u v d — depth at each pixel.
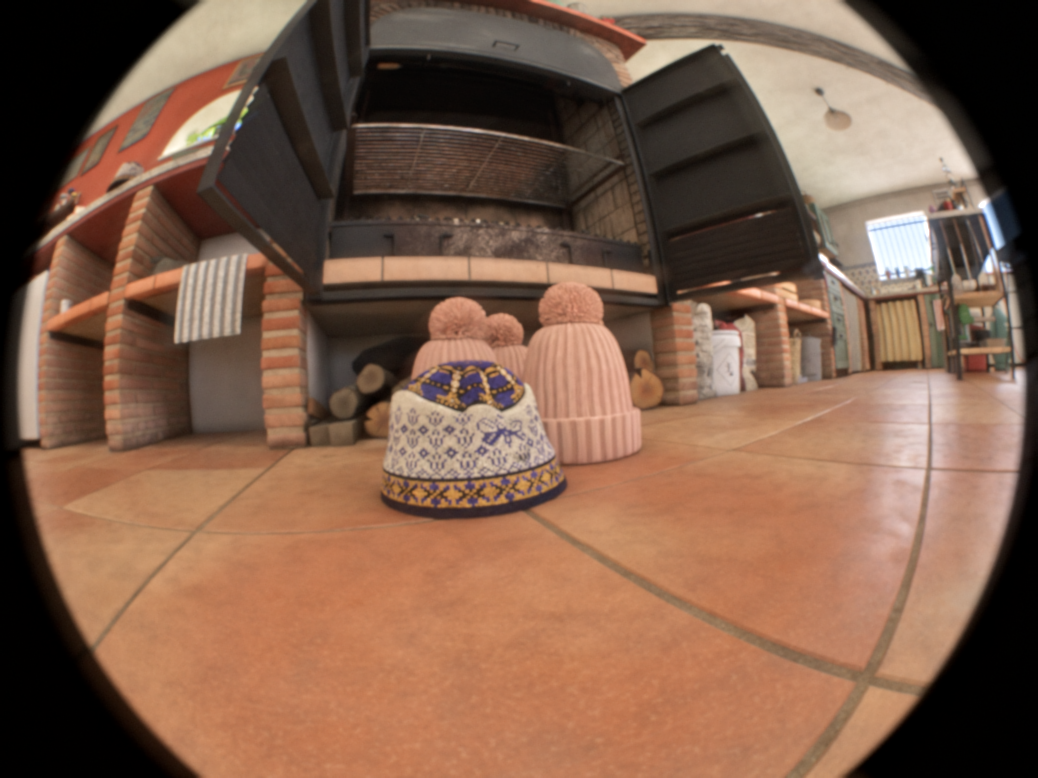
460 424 0.331
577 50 1.041
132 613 0.063
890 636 0.050
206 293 0.649
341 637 0.129
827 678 0.056
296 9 0.714
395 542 0.255
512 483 0.330
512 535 0.268
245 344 1.174
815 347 1.955
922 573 0.066
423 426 0.333
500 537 0.265
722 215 0.888
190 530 0.211
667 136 0.999
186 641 0.076
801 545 0.166
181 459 0.523
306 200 0.572
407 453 0.338
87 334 0.541
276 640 0.112
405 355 1.012
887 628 0.056
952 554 0.053
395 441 0.353
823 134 1.843
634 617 0.146
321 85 0.484
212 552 0.183
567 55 1.018
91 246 0.457
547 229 1.037
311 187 0.619
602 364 0.509
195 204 0.769
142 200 0.486
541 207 1.573
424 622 0.152
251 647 0.099
